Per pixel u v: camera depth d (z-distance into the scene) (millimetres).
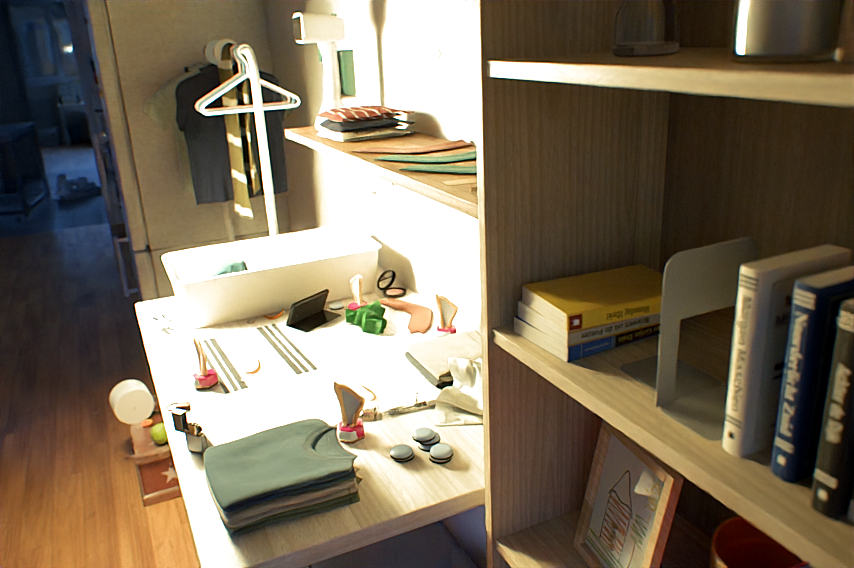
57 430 2944
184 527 2321
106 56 2663
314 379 1502
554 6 862
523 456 1048
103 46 2650
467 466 1181
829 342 578
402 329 1730
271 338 1715
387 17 1805
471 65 1467
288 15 2600
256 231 3092
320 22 1775
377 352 1614
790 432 601
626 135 962
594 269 1004
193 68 2523
